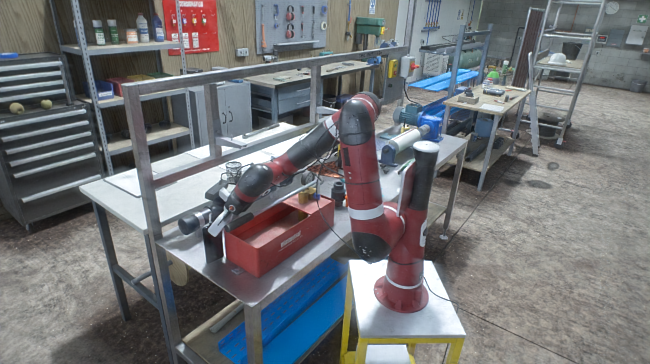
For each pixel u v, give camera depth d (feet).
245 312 4.043
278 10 16.041
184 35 12.974
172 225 10.432
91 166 10.316
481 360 6.822
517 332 7.449
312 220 4.906
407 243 4.262
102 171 10.604
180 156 7.349
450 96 13.745
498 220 11.408
